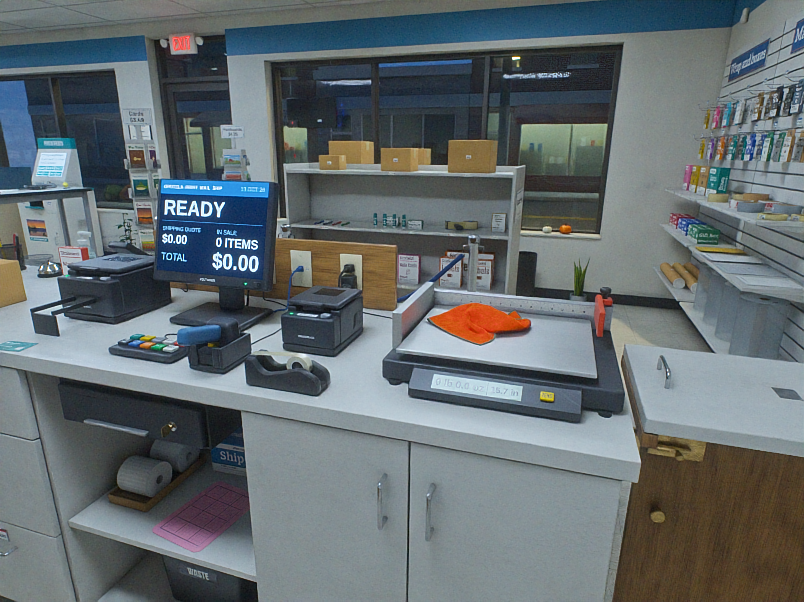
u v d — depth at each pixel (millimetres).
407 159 3306
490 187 3440
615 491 814
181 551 1257
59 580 1389
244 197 1311
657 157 4395
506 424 892
